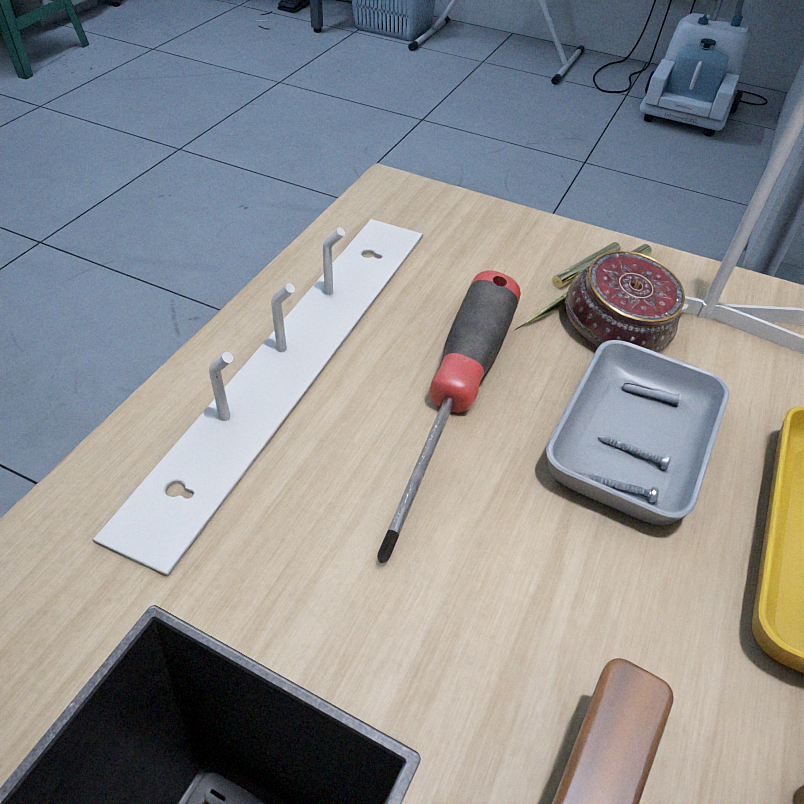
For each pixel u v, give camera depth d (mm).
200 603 304
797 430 376
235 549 323
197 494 339
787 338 431
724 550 334
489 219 520
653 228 2059
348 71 2722
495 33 3059
